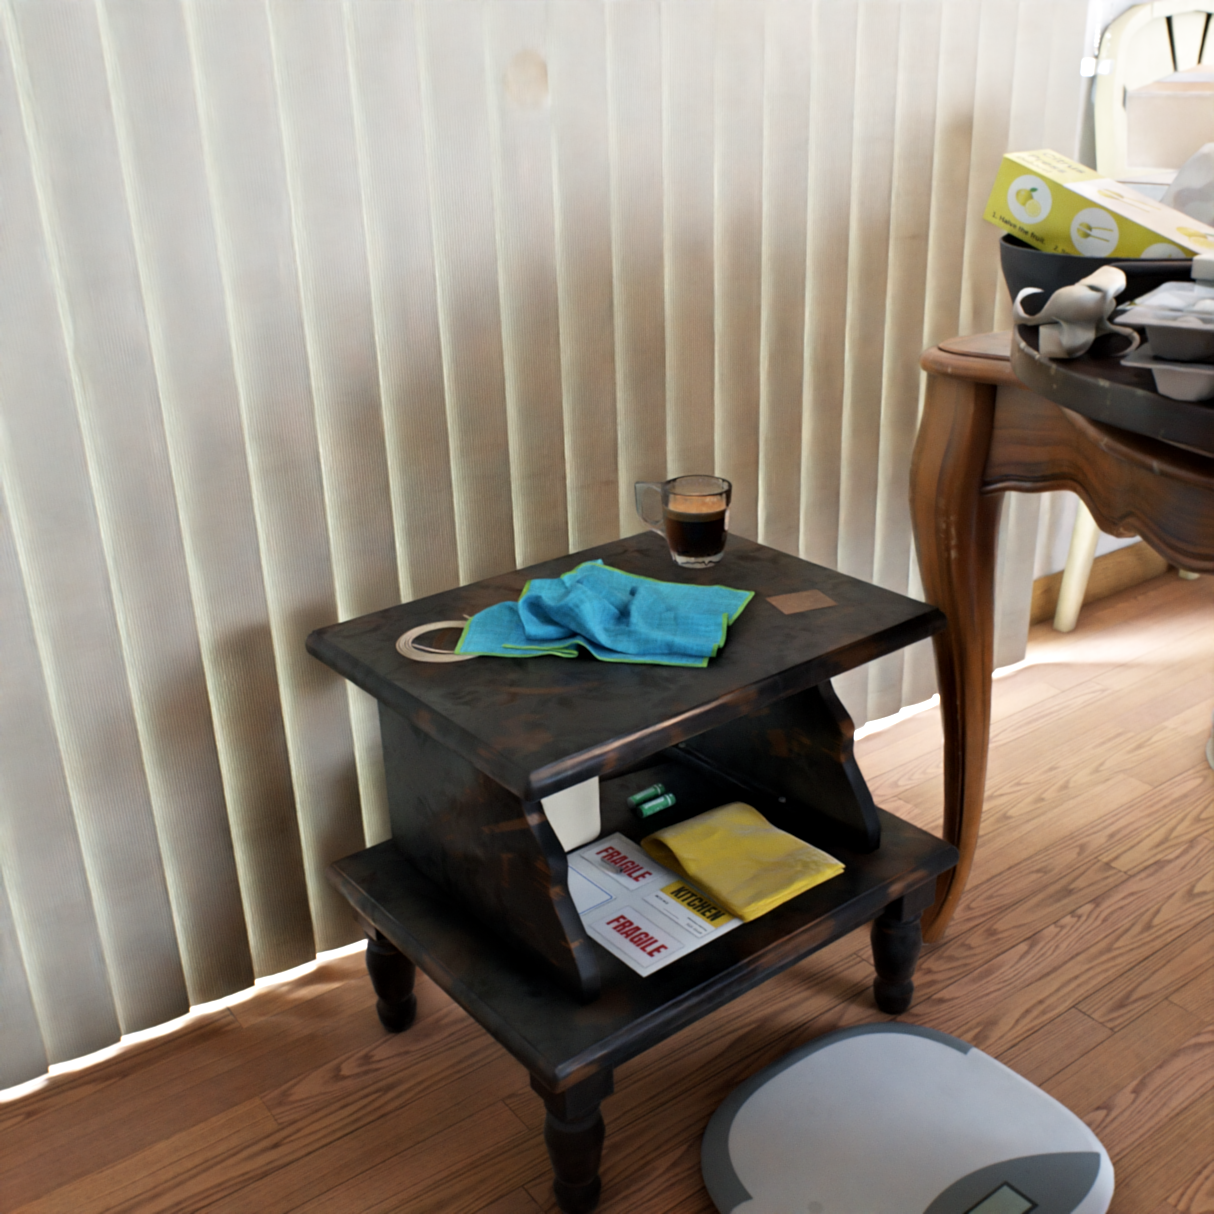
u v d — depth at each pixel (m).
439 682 1.261
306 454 1.460
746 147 1.693
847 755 1.466
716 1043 1.520
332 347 1.446
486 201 1.499
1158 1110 1.405
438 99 1.435
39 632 1.356
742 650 1.307
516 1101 1.446
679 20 1.584
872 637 1.334
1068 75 2.015
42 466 1.303
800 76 1.711
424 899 1.415
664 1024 1.243
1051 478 1.334
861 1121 1.343
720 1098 1.441
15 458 1.290
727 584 1.468
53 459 1.306
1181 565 1.095
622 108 1.574
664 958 1.310
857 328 1.913
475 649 1.320
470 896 1.379
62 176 1.239
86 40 1.213
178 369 1.355
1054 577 2.565
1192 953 1.642
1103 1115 1.401
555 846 1.237
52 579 1.343
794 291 1.814
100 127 1.241
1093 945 1.662
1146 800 1.972
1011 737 2.161
